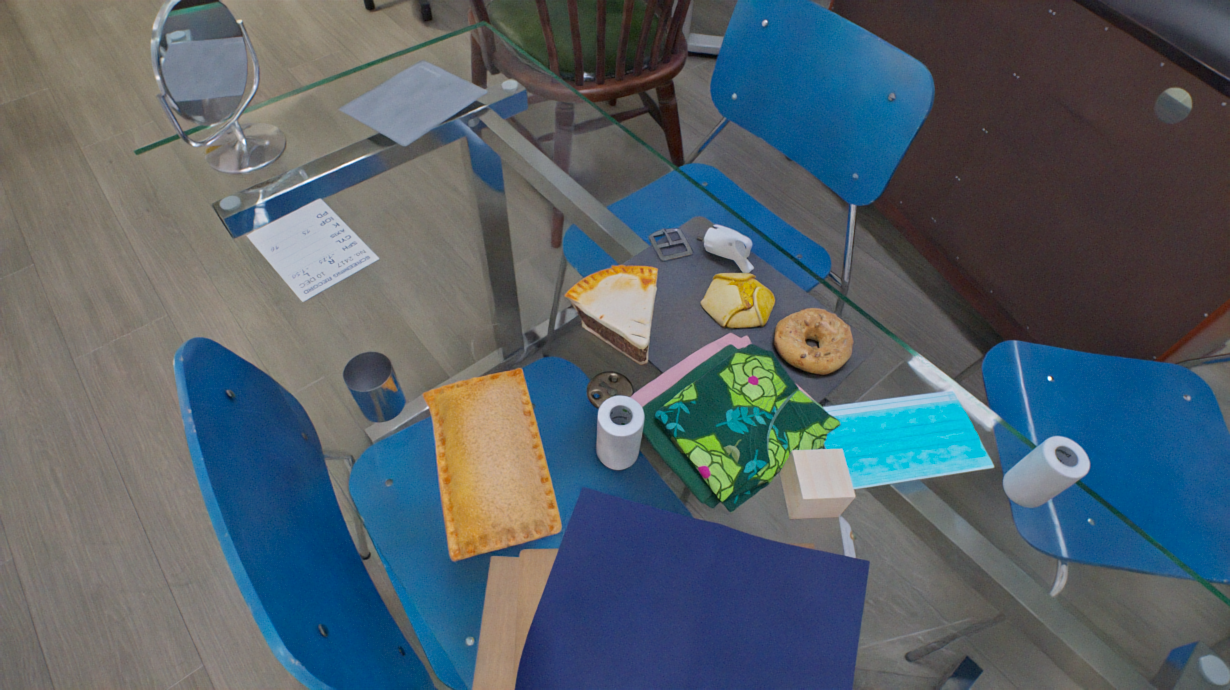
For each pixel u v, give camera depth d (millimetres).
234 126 893
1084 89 1214
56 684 1166
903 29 1547
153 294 1702
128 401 1515
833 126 1133
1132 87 1137
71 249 1782
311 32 2467
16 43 2366
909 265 1881
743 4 1160
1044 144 1324
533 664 544
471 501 611
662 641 565
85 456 1429
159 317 1660
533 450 669
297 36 2448
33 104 2154
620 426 611
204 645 1220
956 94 1475
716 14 2667
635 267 773
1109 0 1138
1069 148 1279
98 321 1644
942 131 1544
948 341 1725
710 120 2242
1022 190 1404
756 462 657
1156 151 1136
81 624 1228
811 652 565
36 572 1279
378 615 685
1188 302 1169
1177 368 1131
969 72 1425
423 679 656
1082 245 1320
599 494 649
